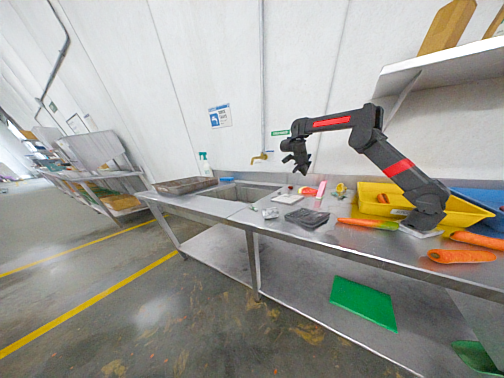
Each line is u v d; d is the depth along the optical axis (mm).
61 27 1233
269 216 472
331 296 766
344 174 785
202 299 1000
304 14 552
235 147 1057
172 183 1029
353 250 323
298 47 609
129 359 718
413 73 388
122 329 845
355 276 908
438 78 424
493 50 305
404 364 534
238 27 670
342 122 402
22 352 761
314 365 673
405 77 409
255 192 1079
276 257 1098
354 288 804
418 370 518
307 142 798
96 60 1276
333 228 416
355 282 840
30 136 3686
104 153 1736
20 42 1776
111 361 714
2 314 955
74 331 844
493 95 455
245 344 757
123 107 1468
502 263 273
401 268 285
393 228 379
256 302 963
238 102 863
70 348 769
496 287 228
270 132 868
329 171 826
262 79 710
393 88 483
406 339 602
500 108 461
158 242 1681
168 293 1054
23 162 8155
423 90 514
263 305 945
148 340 789
